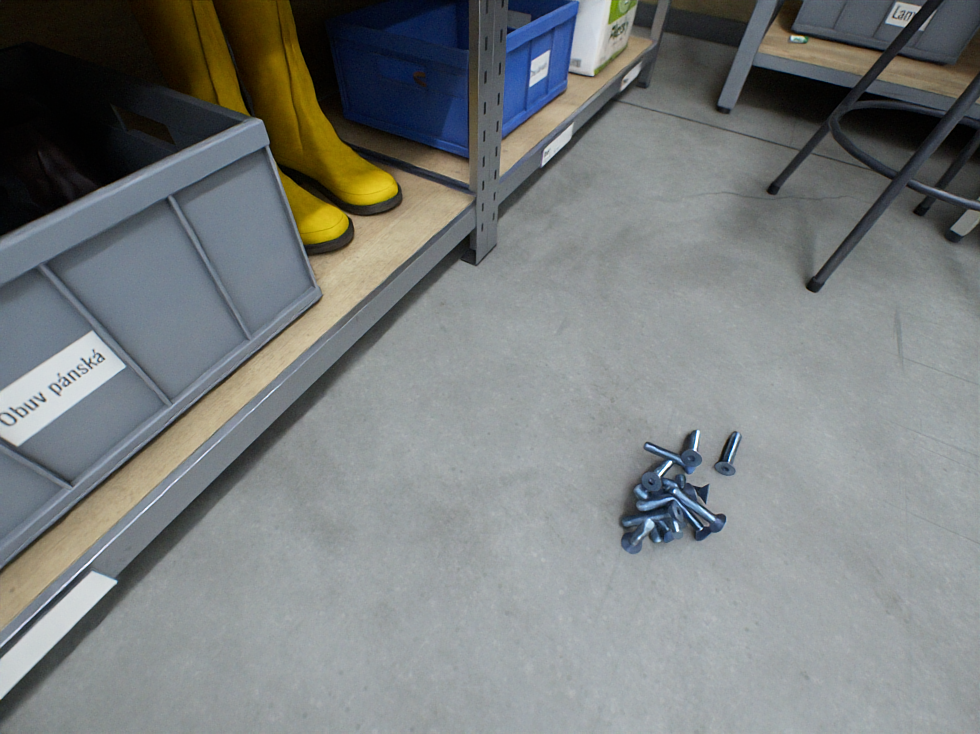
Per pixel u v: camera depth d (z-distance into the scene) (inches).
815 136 34.52
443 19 38.25
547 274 31.09
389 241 25.12
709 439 23.32
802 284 31.59
